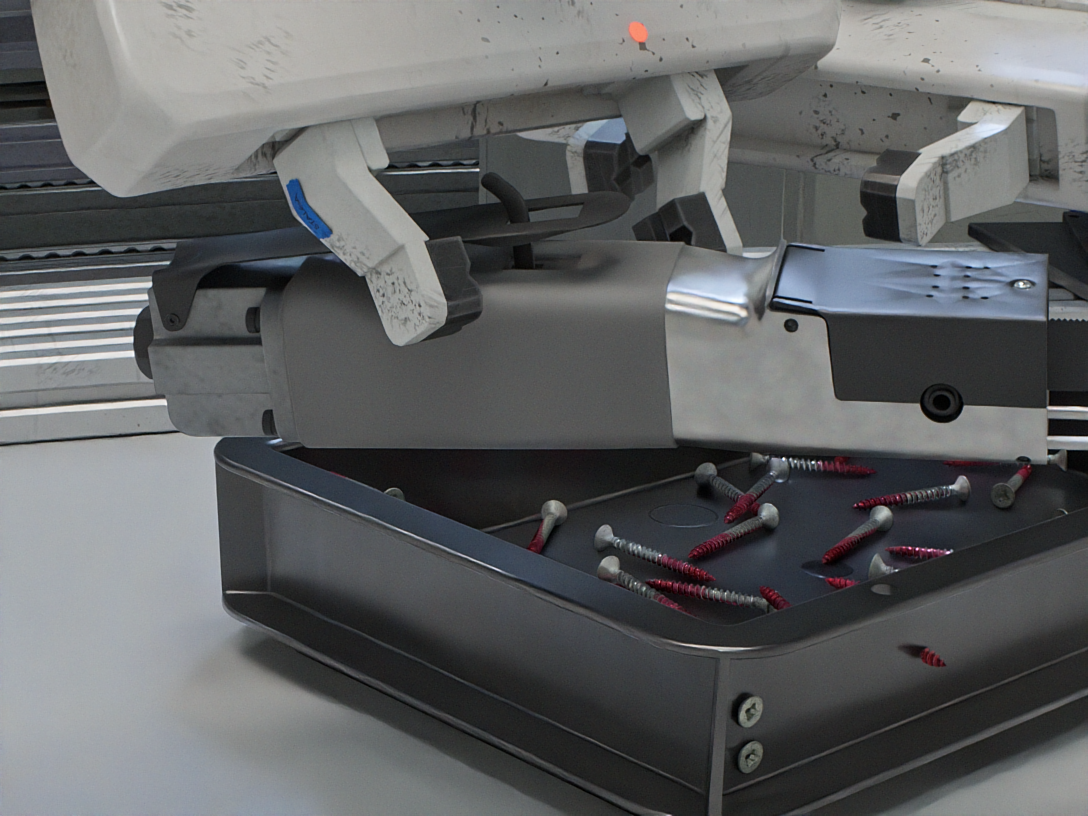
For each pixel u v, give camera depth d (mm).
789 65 585
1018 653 626
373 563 646
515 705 616
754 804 565
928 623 596
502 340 540
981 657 616
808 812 595
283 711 653
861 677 587
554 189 2514
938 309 512
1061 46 594
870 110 621
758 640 542
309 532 664
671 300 528
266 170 535
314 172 522
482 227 542
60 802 606
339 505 625
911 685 601
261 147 535
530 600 600
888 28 619
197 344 567
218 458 663
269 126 505
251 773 619
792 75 595
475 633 620
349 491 635
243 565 685
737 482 770
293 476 646
